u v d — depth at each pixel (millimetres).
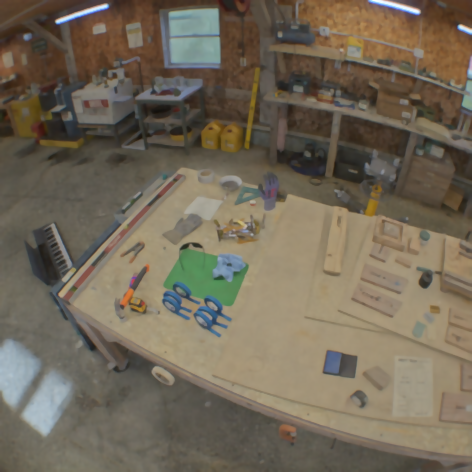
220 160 4208
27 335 2362
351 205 3391
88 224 3390
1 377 2023
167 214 1969
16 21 2226
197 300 1523
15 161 4788
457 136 2934
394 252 1653
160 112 4251
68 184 4013
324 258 1658
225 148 4320
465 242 1550
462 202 3592
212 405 2034
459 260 1502
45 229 3212
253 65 3751
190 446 1811
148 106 4789
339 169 3776
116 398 2039
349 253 1678
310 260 1666
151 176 4001
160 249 1762
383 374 1159
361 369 1225
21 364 2148
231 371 1254
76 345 2336
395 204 3528
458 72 2655
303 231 1819
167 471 1667
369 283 1513
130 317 1453
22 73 5023
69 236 3262
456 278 1386
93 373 2170
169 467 1690
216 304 1406
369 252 1659
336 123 3343
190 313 1471
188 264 1679
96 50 4233
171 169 4095
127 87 4308
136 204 2234
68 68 4583
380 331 1336
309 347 1319
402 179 3480
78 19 3819
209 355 1320
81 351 2300
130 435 1841
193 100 4452
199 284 1587
